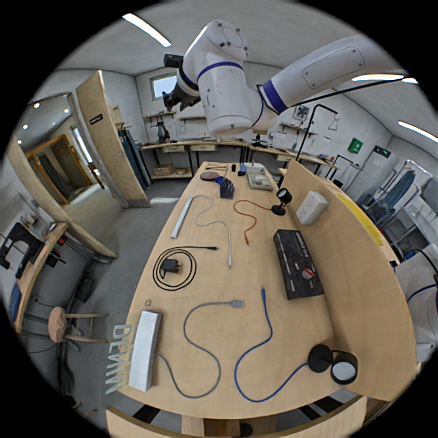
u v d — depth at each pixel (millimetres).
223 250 379
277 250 375
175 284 294
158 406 82
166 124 1792
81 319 574
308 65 76
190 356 182
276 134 1956
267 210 538
